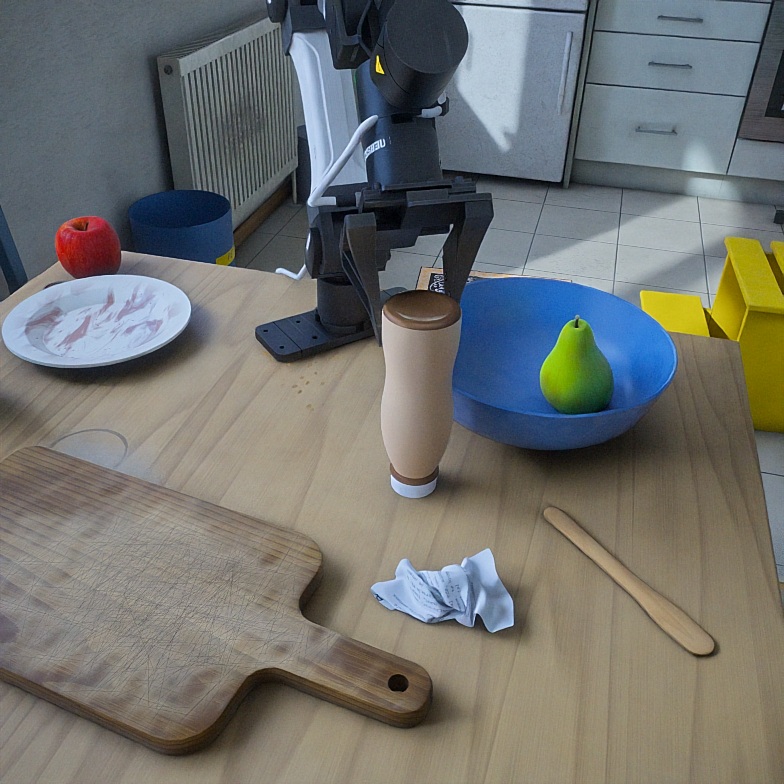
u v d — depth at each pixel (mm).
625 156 3236
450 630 576
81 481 672
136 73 2065
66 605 565
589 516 676
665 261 2799
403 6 527
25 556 602
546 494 697
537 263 2765
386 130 588
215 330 911
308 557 607
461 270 607
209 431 759
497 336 865
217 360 860
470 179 579
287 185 3178
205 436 753
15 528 625
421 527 661
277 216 3050
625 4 2939
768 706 531
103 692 509
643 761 498
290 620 558
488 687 539
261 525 634
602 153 3253
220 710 501
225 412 784
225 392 812
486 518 671
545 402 799
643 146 3196
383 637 570
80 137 1888
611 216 3118
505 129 3229
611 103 3139
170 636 545
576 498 694
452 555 636
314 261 831
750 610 597
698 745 507
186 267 1039
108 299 950
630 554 641
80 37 1827
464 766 493
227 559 604
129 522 633
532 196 3272
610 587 612
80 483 669
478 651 562
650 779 489
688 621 582
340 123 813
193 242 2006
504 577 618
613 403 784
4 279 1719
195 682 517
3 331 857
